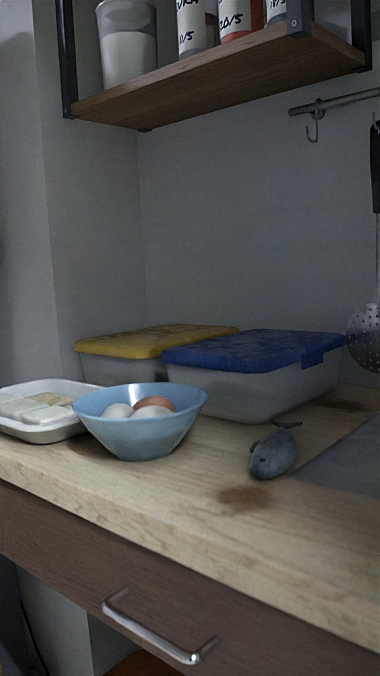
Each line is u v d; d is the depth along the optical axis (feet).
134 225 3.602
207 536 1.323
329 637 1.133
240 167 3.039
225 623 1.346
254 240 3.053
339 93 2.579
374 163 2.301
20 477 1.926
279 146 2.850
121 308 3.564
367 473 1.638
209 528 1.361
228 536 1.316
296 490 1.553
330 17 2.544
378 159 2.286
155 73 2.495
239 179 3.057
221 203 3.170
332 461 1.751
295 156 2.795
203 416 2.337
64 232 3.186
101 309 3.437
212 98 2.815
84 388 2.613
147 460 1.849
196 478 1.680
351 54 2.284
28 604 4.075
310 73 2.479
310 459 1.780
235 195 3.093
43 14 2.966
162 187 3.470
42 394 2.691
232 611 1.322
